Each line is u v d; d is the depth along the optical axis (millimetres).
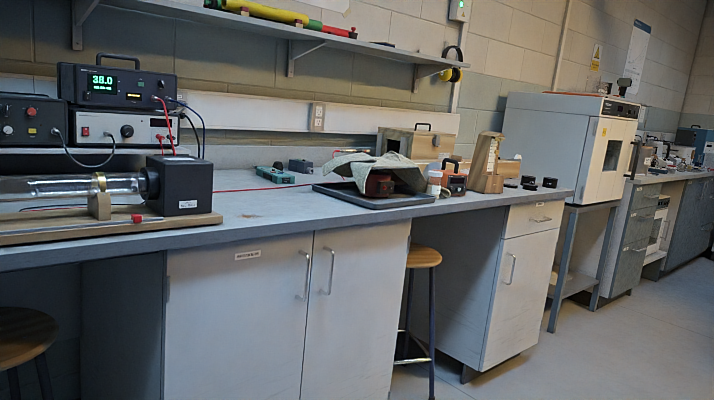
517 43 3060
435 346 2351
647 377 2486
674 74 5118
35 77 1396
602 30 3797
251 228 1159
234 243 1174
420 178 1678
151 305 1151
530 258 2240
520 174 2969
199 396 1204
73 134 1242
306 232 1317
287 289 1316
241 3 1573
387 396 1732
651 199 3355
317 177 1923
